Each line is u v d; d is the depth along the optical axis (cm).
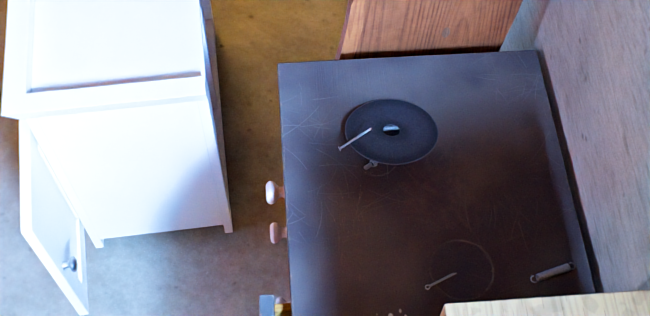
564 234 109.5
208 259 191.5
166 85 142.4
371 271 106.5
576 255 108.1
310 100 118.9
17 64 143.9
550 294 105.4
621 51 96.5
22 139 147.4
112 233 186.9
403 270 106.6
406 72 121.6
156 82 142.7
